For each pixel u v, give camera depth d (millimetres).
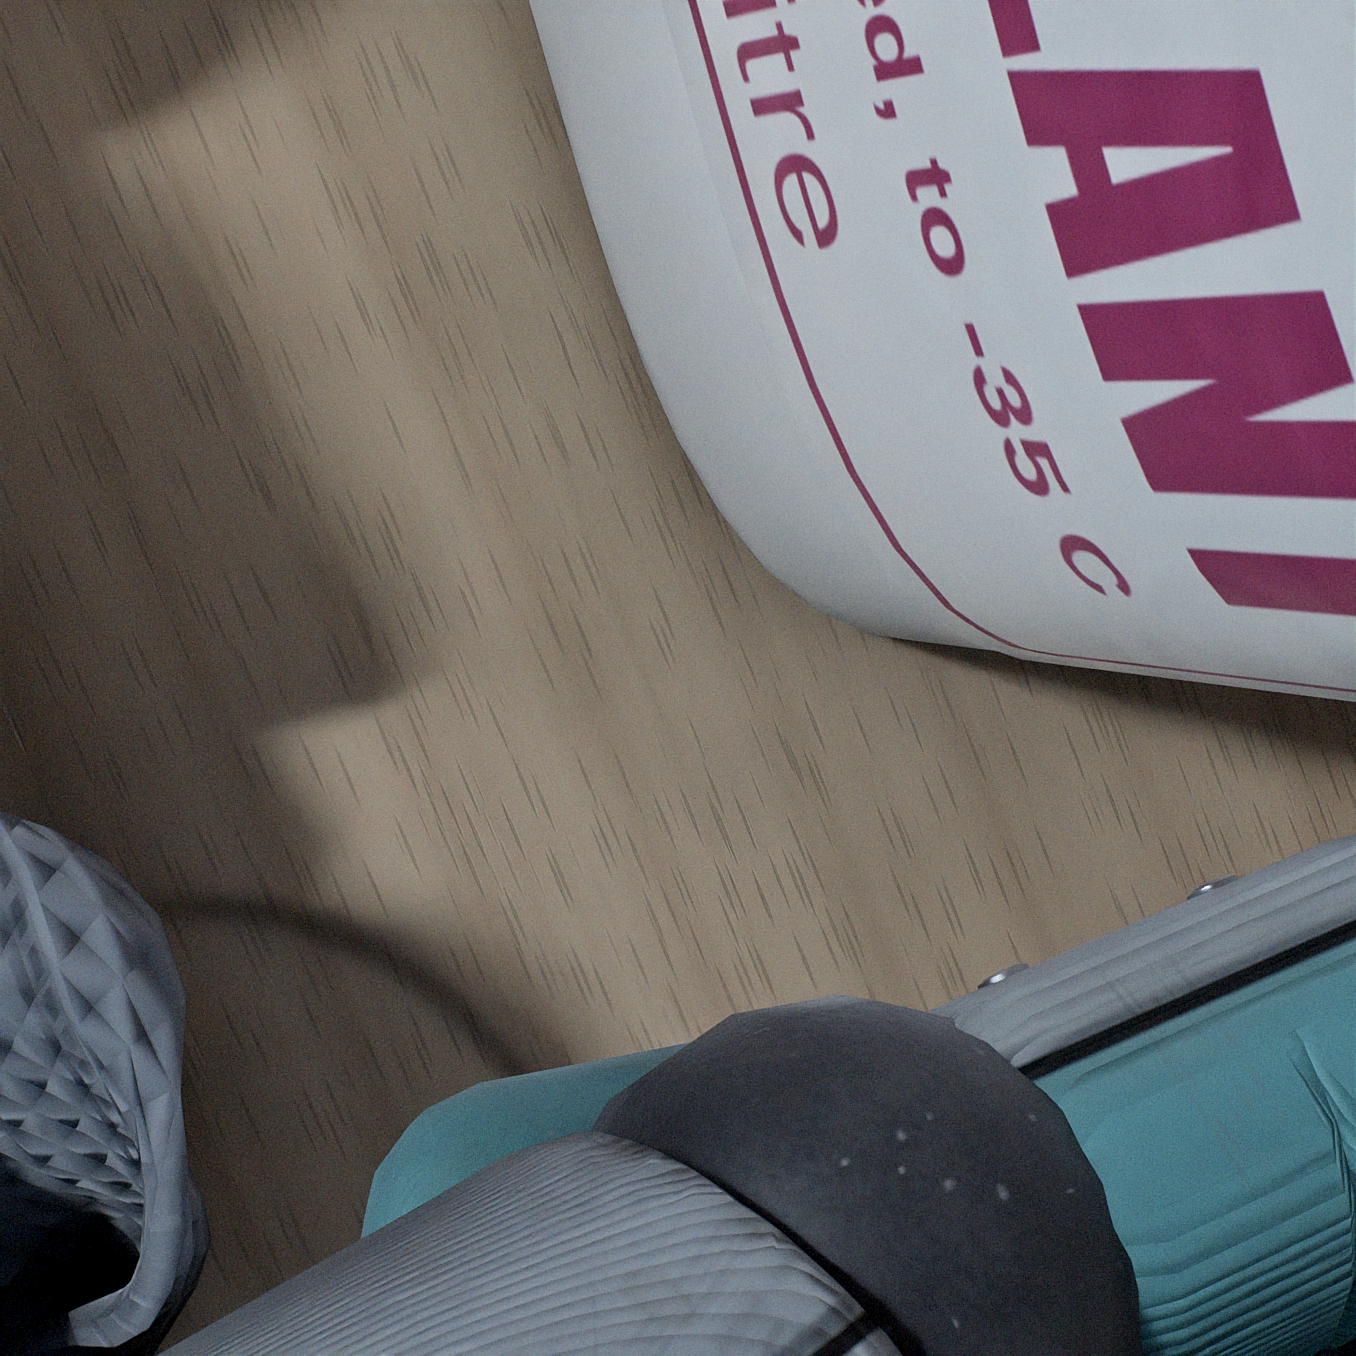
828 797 340
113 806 316
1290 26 216
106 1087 276
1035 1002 142
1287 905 146
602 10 305
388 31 321
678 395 321
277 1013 323
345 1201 326
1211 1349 140
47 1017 271
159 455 316
